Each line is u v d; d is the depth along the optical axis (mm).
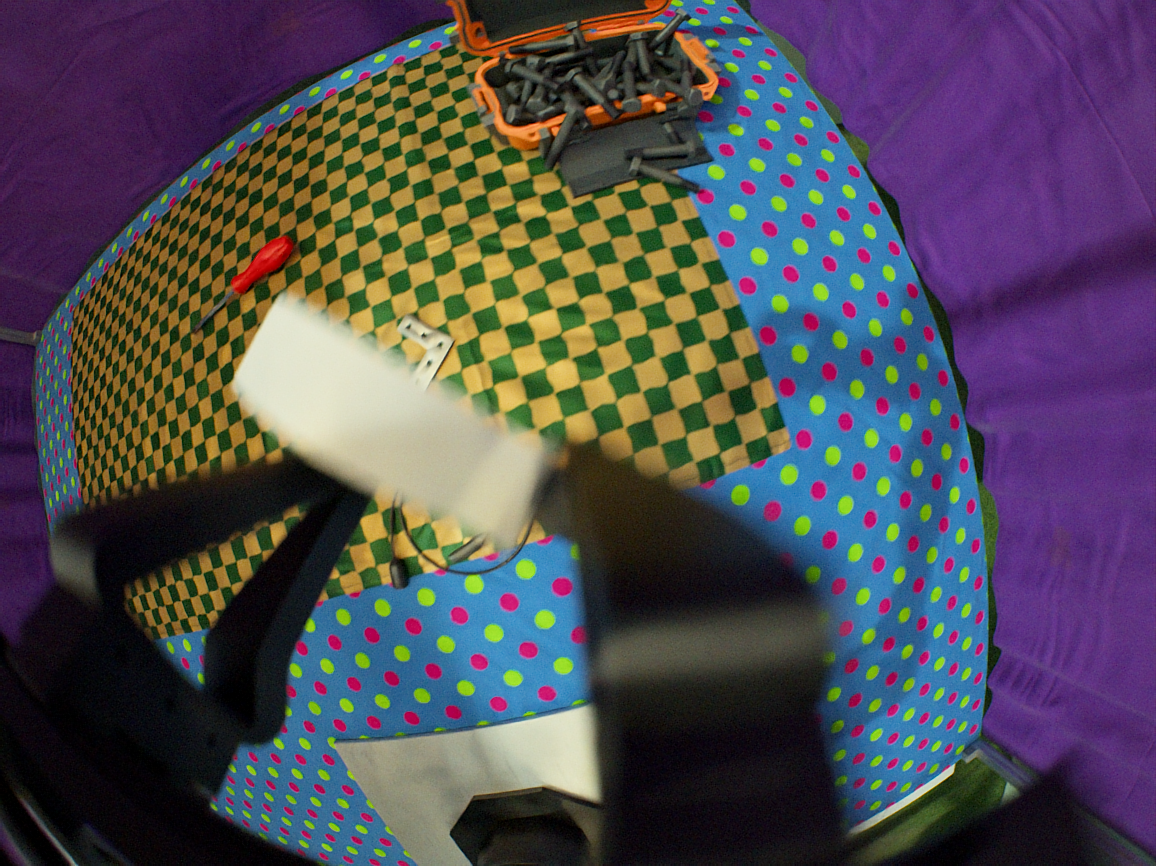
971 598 372
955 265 328
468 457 86
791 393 392
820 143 396
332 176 423
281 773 408
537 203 408
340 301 416
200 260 431
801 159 397
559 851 324
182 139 391
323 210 422
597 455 74
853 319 390
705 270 399
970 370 364
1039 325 245
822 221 394
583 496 52
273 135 432
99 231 419
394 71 421
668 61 376
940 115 250
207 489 54
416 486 80
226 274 427
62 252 387
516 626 399
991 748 323
